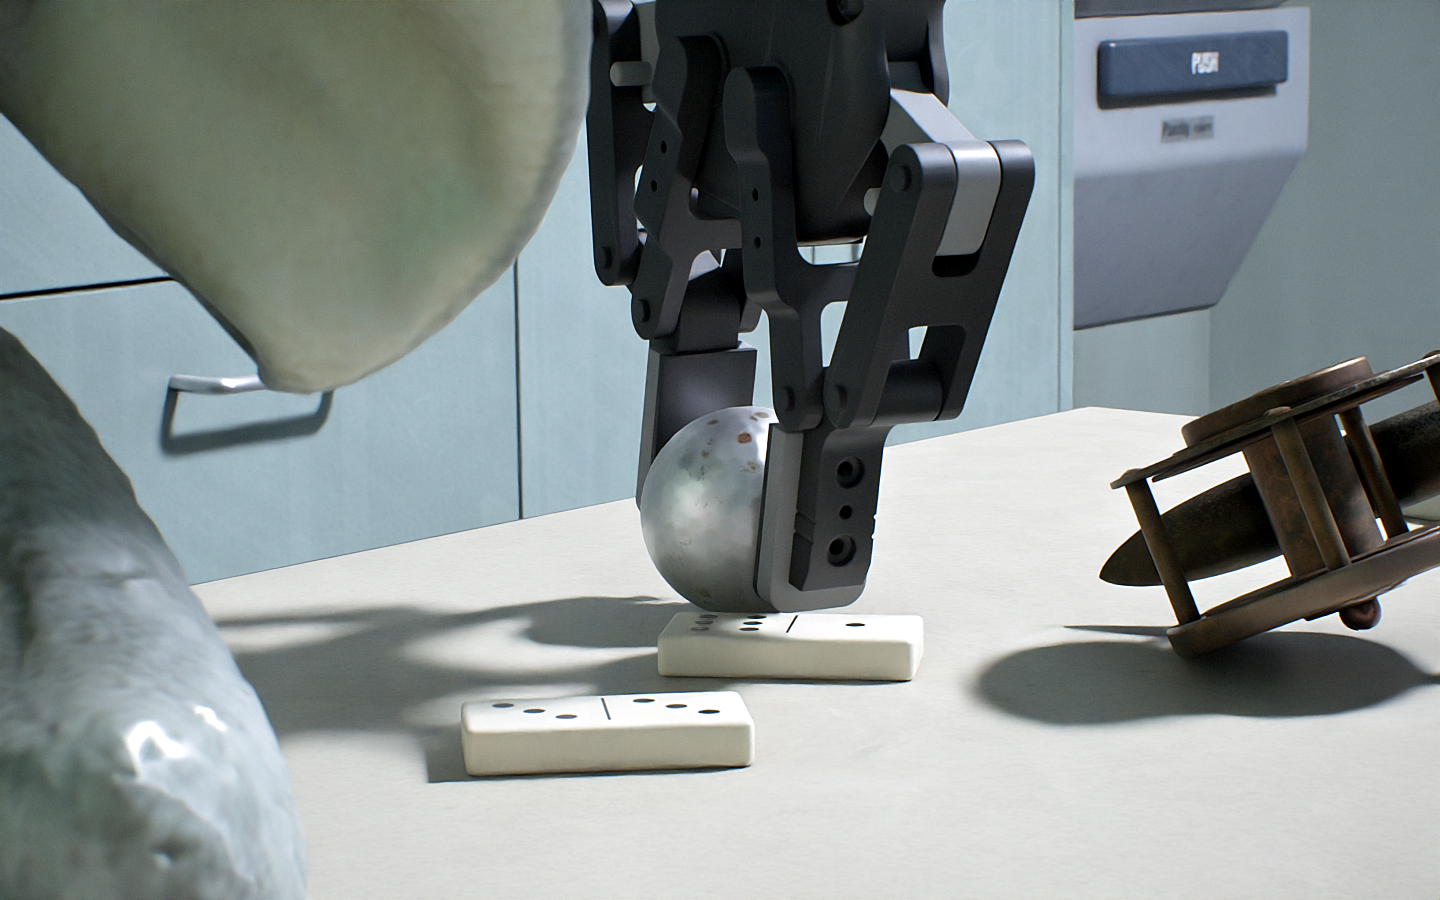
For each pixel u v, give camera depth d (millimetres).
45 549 373
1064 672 650
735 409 701
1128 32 3079
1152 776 571
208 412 2075
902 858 523
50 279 1975
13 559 371
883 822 544
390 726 613
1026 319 2715
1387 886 504
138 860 324
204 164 407
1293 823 540
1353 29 3864
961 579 744
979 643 678
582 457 2334
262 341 413
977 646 675
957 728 606
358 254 417
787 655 646
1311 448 646
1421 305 3853
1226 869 514
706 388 716
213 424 2079
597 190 726
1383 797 555
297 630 698
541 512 2307
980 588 733
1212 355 4035
